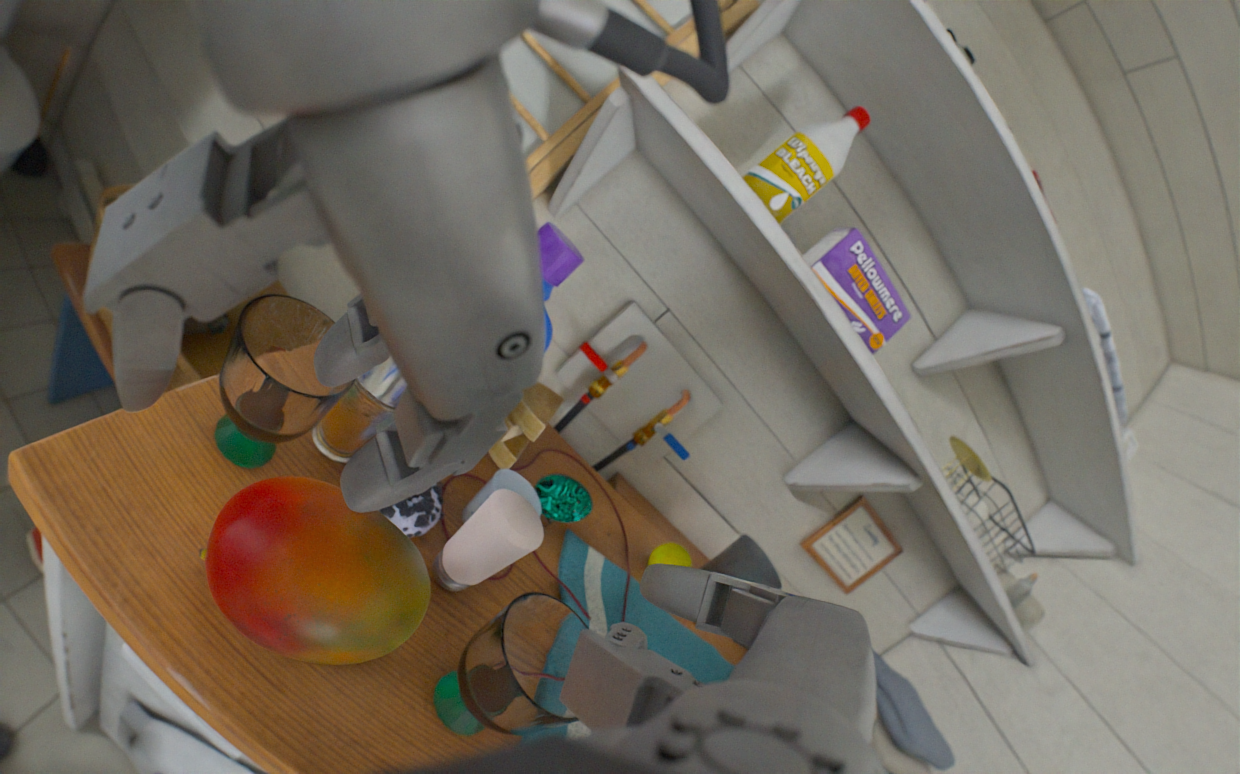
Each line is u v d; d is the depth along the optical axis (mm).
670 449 821
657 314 782
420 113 51
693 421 809
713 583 178
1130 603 576
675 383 792
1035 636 718
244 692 143
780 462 855
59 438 119
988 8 634
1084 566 734
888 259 765
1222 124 389
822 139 540
